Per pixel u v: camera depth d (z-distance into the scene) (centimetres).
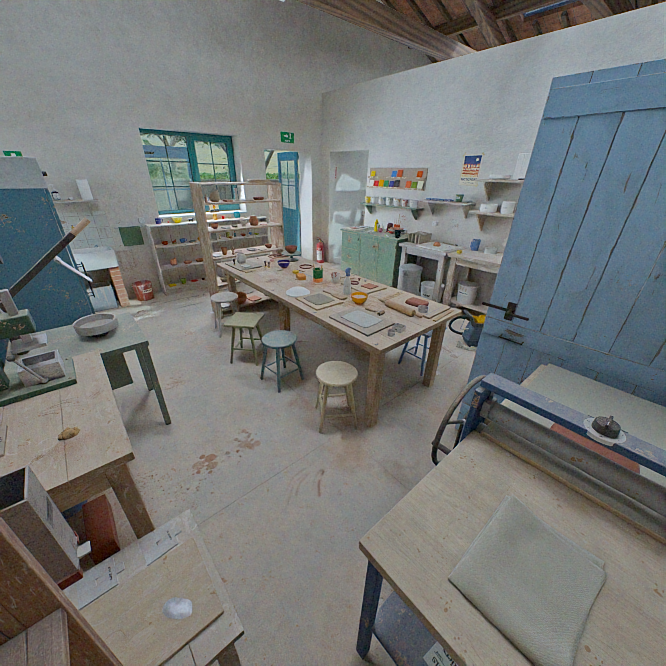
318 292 275.4
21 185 194.3
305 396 266.2
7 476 66.7
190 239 489.4
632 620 69.5
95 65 355.1
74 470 106.4
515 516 87.6
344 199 662.1
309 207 622.0
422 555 80.8
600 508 93.0
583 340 155.8
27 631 43.3
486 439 116.7
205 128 448.3
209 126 450.7
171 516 172.1
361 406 255.8
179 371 296.7
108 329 200.5
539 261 159.5
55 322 230.8
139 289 445.1
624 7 350.8
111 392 144.0
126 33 361.8
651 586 75.4
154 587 105.0
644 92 116.1
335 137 547.8
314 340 355.6
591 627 68.4
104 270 432.3
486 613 69.2
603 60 279.5
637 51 263.3
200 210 347.5
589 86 126.1
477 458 108.8
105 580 107.6
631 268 134.7
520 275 168.0
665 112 114.9
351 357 323.9
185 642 93.0
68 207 384.4
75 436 120.0
